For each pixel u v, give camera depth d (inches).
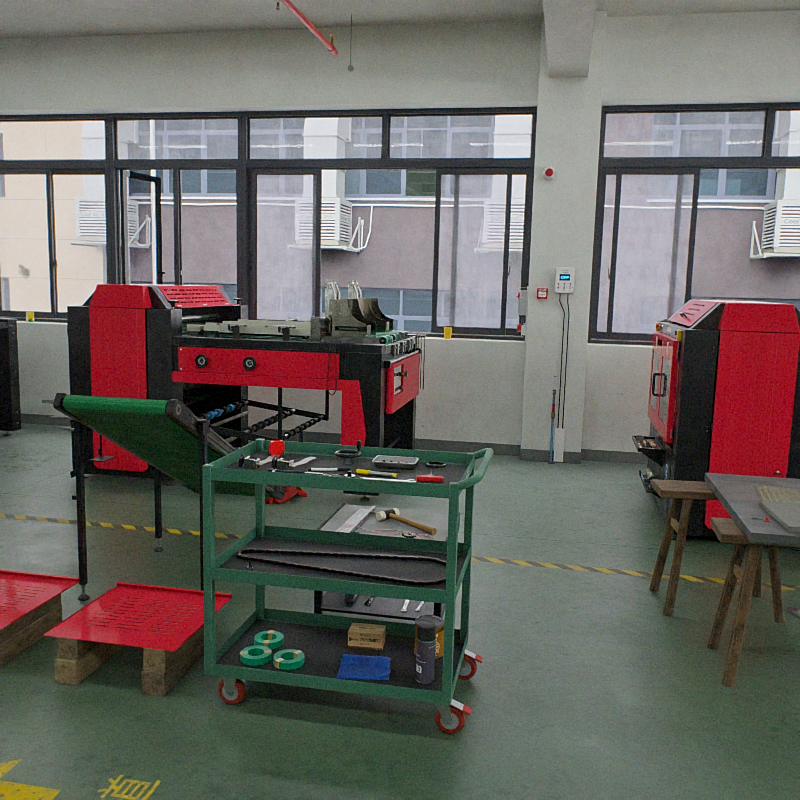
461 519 202.41
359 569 111.81
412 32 268.07
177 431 138.66
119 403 131.61
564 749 102.60
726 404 180.97
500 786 94.66
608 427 273.22
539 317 266.33
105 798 90.61
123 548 174.15
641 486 241.47
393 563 114.57
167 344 220.00
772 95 249.43
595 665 125.73
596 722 109.20
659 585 160.63
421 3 247.66
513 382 277.47
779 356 177.39
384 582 107.19
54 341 310.18
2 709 108.56
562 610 146.87
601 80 252.52
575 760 100.27
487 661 126.11
